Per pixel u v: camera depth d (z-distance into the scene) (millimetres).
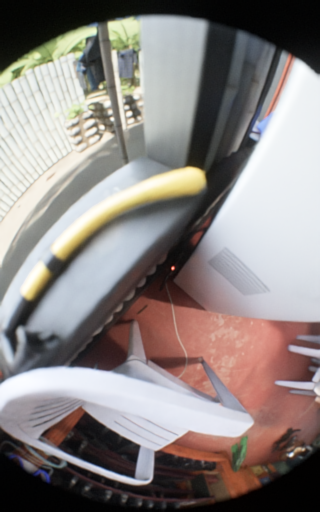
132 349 448
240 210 158
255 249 186
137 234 175
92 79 357
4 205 991
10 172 805
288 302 190
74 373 126
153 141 183
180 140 153
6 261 916
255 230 161
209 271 376
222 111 130
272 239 146
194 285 591
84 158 1302
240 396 626
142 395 153
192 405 172
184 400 178
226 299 435
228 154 314
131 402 141
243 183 125
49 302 148
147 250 171
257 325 795
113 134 1489
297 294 158
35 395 79
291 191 83
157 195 161
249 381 663
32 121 561
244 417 155
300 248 113
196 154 185
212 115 120
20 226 1032
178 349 767
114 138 1438
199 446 447
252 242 181
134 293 700
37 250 170
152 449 245
